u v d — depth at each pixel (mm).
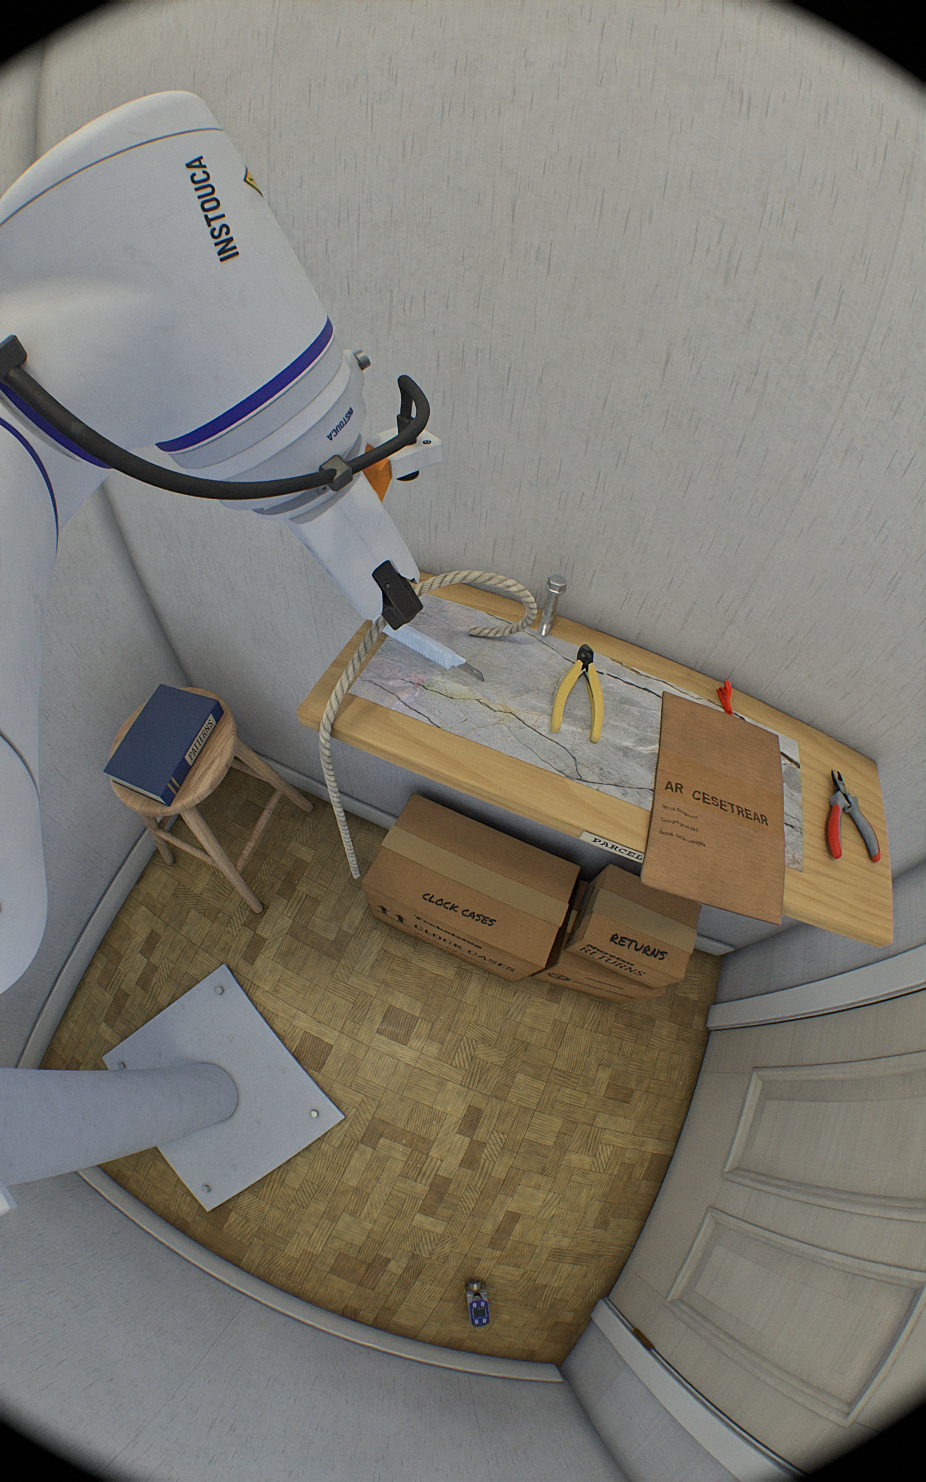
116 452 102
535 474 386
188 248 72
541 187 170
